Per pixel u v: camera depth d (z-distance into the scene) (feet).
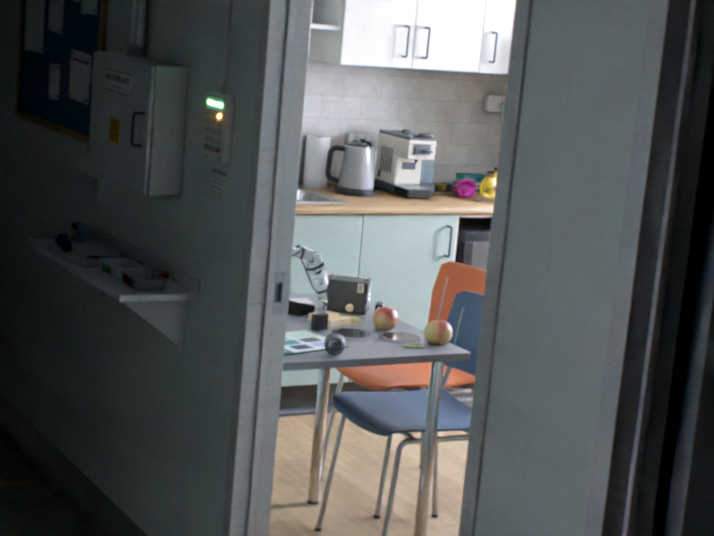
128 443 14.793
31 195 17.369
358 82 21.663
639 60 8.084
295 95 12.144
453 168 22.797
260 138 12.069
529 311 8.985
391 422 15.171
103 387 15.384
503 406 9.234
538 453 8.929
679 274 8.277
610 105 8.301
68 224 16.253
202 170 13.132
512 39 9.048
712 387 8.547
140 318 14.463
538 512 8.938
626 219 8.158
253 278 12.300
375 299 20.335
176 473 13.747
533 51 8.910
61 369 16.533
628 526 8.431
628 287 8.152
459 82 22.528
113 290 13.026
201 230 13.171
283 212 12.312
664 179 8.079
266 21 11.932
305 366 13.653
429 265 20.662
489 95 22.734
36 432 17.313
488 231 21.213
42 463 17.138
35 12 17.003
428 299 20.772
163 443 14.007
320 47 20.736
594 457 8.430
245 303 12.350
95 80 14.399
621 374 8.219
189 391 13.457
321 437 16.776
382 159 21.563
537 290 8.912
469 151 22.878
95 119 14.416
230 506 12.668
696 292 8.493
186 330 13.495
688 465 8.586
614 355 8.264
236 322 12.573
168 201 13.811
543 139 8.838
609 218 8.323
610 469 8.322
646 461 8.446
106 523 15.342
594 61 8.416
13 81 17.906
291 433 19.493
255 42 12.175
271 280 12.346
